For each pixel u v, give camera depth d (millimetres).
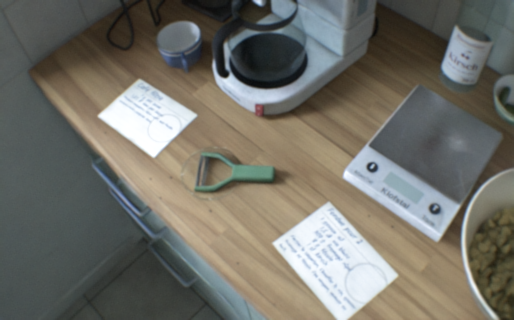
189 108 783
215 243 649
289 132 746
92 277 1518
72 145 1119
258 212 673
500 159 701
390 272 613
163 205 685
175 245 1041
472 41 671
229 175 708
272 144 735
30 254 1219
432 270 611
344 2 677
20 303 1301
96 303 1515
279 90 743
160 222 926
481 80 792
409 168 659
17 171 1019
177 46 850
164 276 1564
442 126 696
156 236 884
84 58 868
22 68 874
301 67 764
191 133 755
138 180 711
